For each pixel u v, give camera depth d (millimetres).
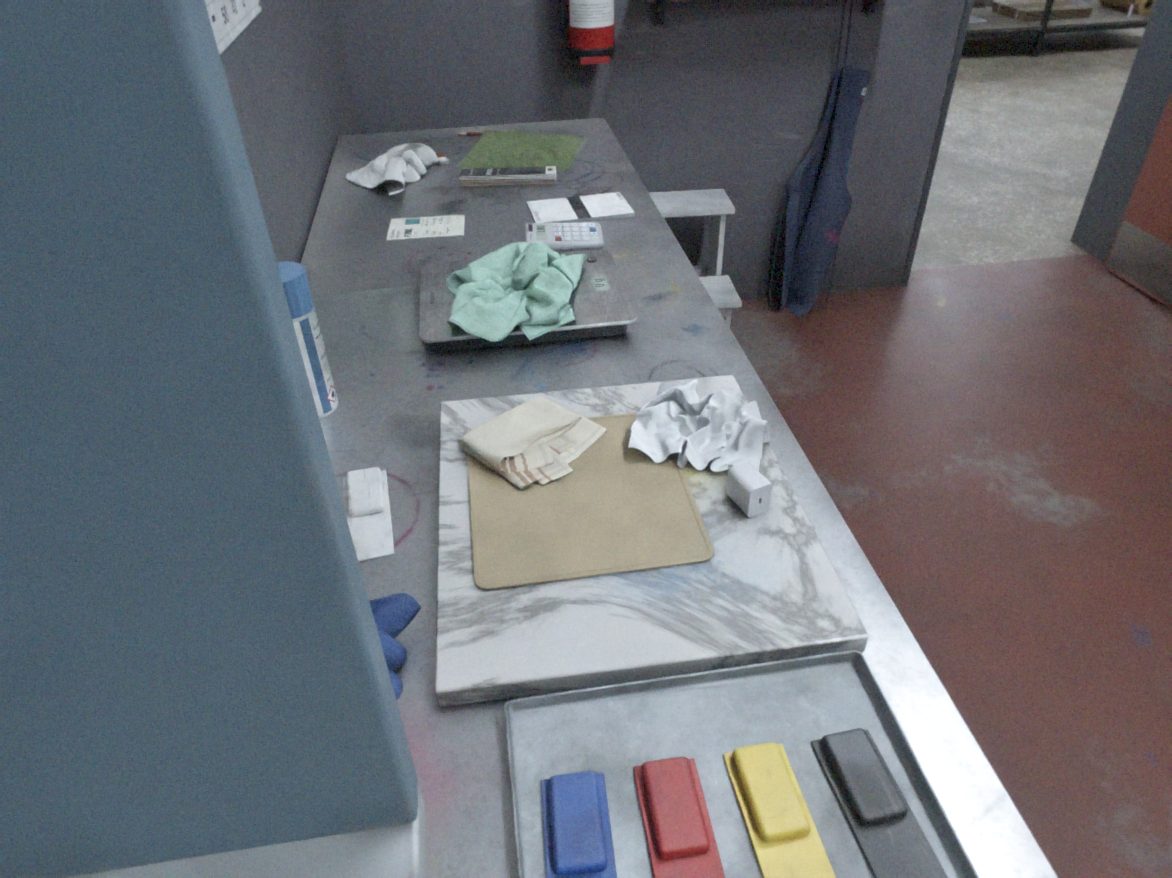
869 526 2207
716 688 739
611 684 746
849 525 2212
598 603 794
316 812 209
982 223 3822
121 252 118
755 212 3044
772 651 749
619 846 627
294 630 169
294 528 153
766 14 2639
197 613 162
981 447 2471
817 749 684
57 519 143
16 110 105
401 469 1008
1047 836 1529
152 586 156
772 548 849
